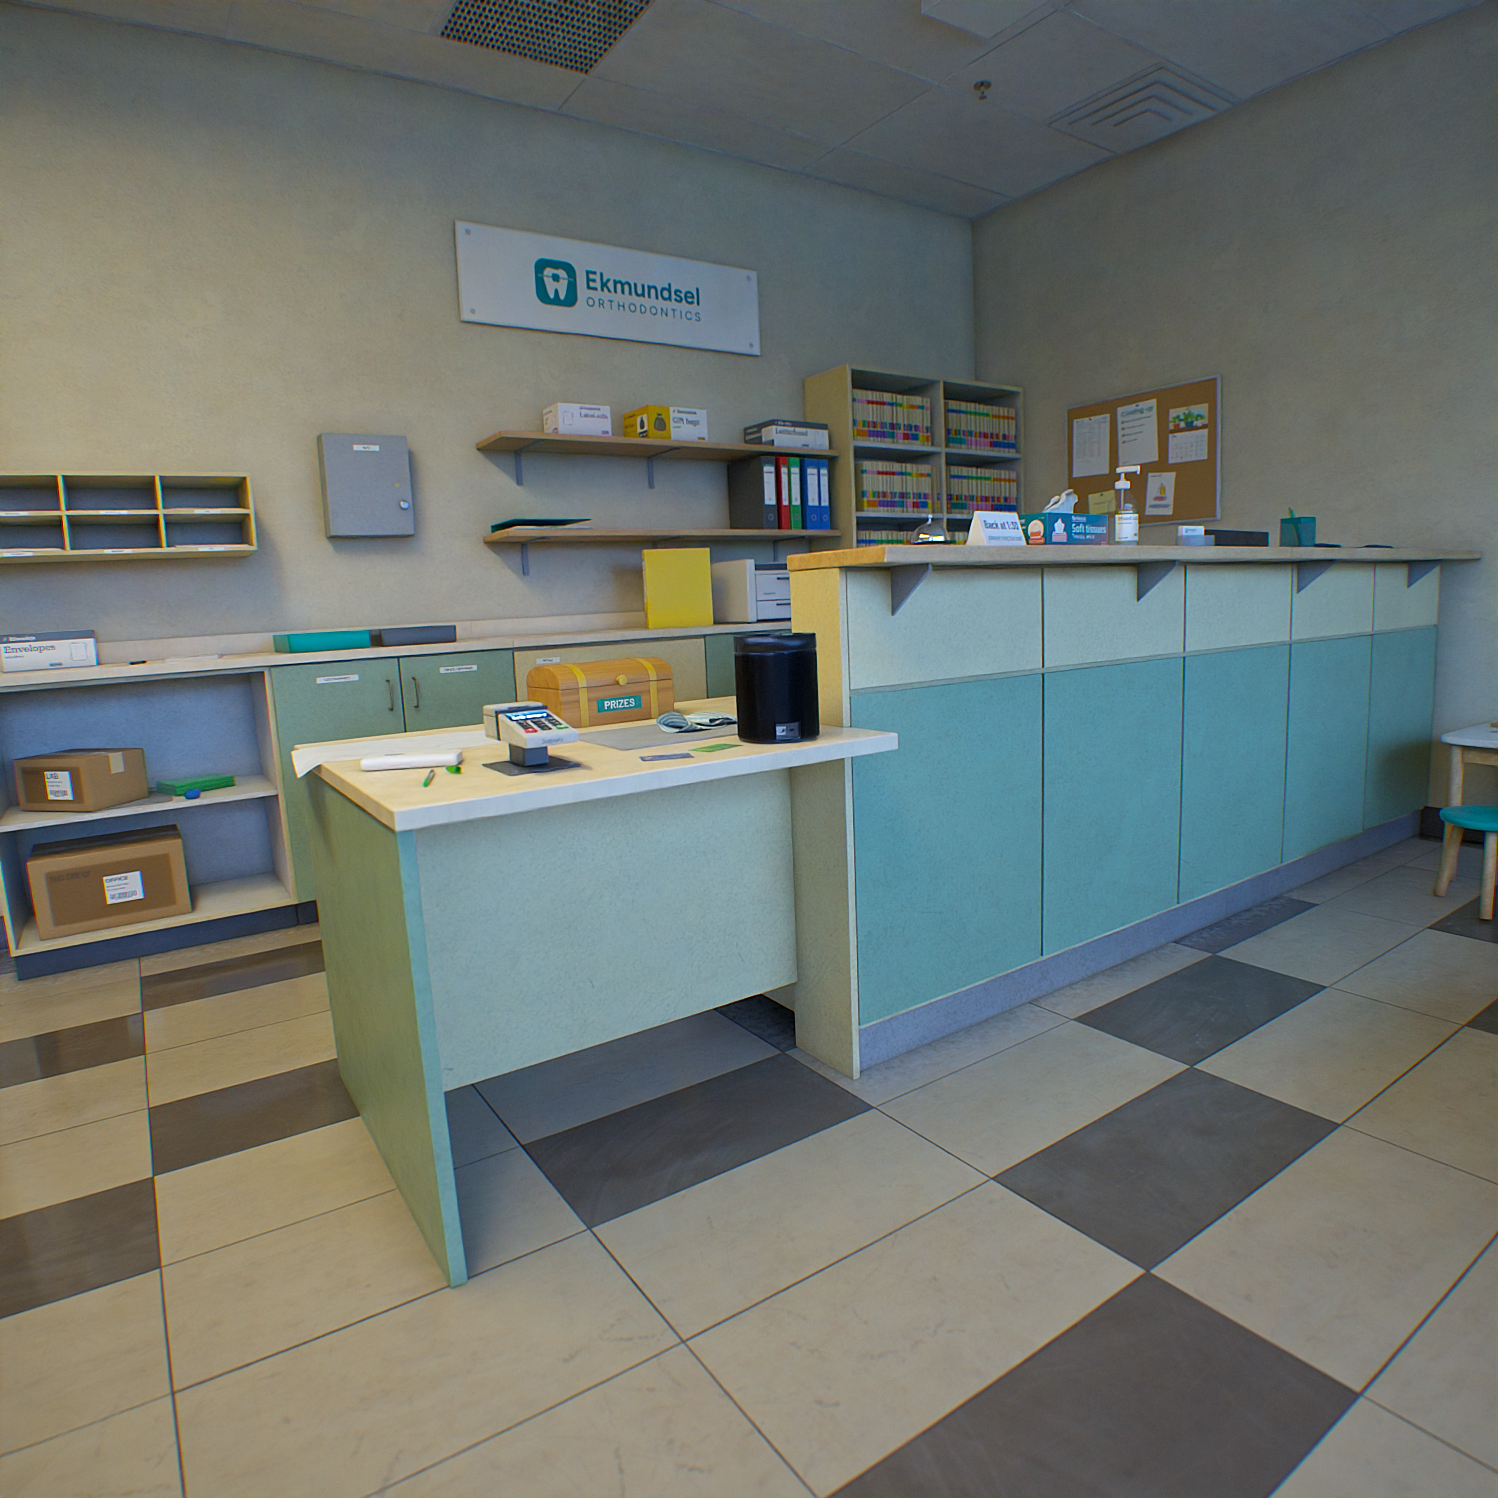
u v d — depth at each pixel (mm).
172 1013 2419
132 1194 1623
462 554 3689
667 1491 1031
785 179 4338
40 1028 2337
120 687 3074
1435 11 3074
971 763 2058
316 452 3354
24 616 2911
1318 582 2864
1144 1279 1327
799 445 4213
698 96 3633
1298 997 2216
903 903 1985
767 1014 2294
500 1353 1248
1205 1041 2032
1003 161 4305
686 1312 1316
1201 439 4107
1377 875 3088
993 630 2056
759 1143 1741
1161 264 4158
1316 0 3040
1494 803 3343
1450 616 3394
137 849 2828
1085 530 2109
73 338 2902
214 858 3287
